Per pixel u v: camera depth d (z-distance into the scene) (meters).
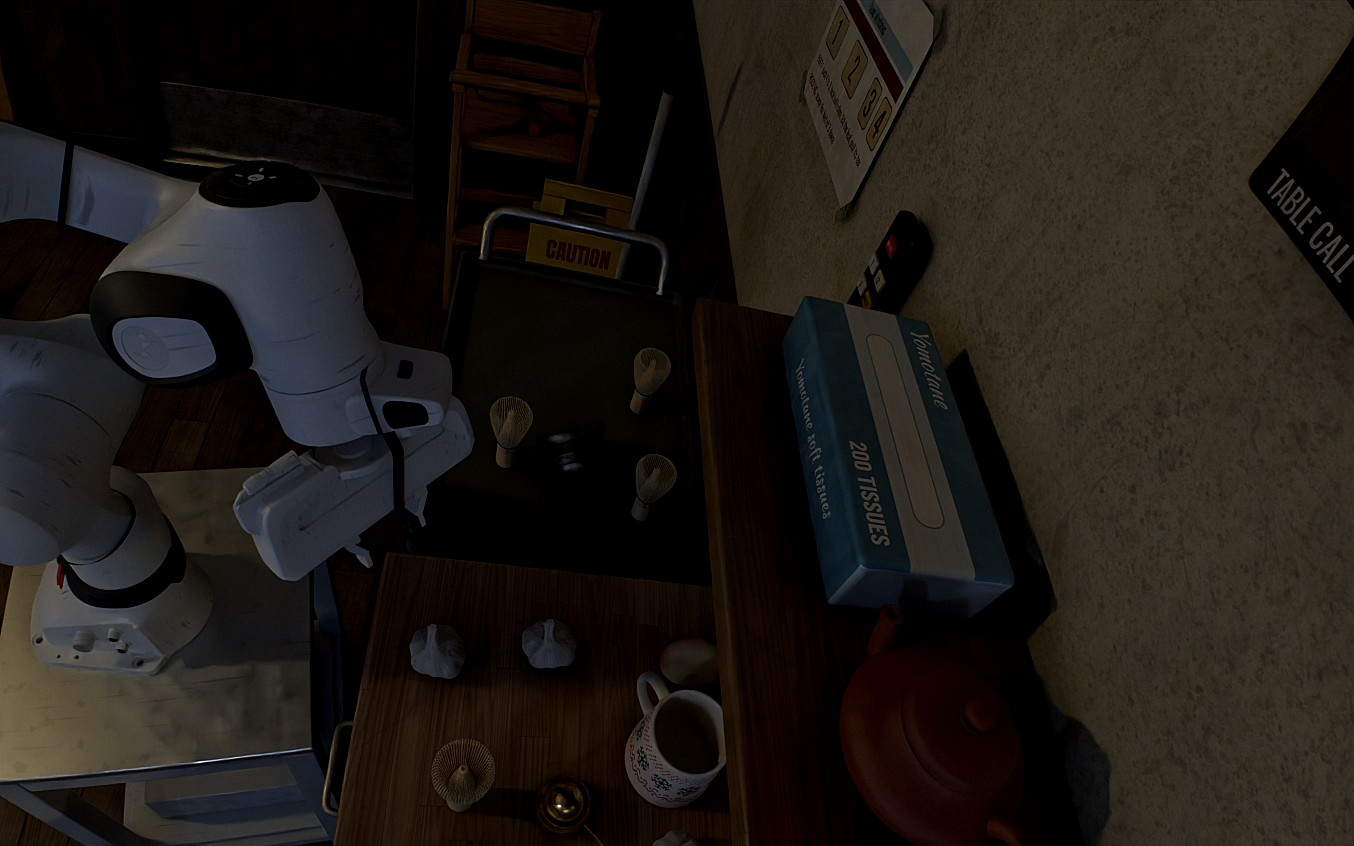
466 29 1.918
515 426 0.975
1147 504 0.382
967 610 0.442
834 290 0.812
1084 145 0.451
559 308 1.240
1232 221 0.340
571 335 1.212
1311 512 0.291
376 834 0.678
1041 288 0.484
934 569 0.405
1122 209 0.416
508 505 0.996
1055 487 0.454
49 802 0.813
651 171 1.411
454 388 1.084
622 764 0.780
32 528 0.544
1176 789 0.341
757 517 0.457
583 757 0.773
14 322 0.577
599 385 1.166
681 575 0.988
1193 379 0.360
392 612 0.804
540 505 1.010
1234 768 0.311
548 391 1.130
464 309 1.179
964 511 0.436
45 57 1.947
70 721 0.778
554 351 1.181
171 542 0.793
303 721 0.859
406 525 0.658
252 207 0.403
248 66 2.132
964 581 0.412
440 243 2.432
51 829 1.247
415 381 0.524
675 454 1.128
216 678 0.856
